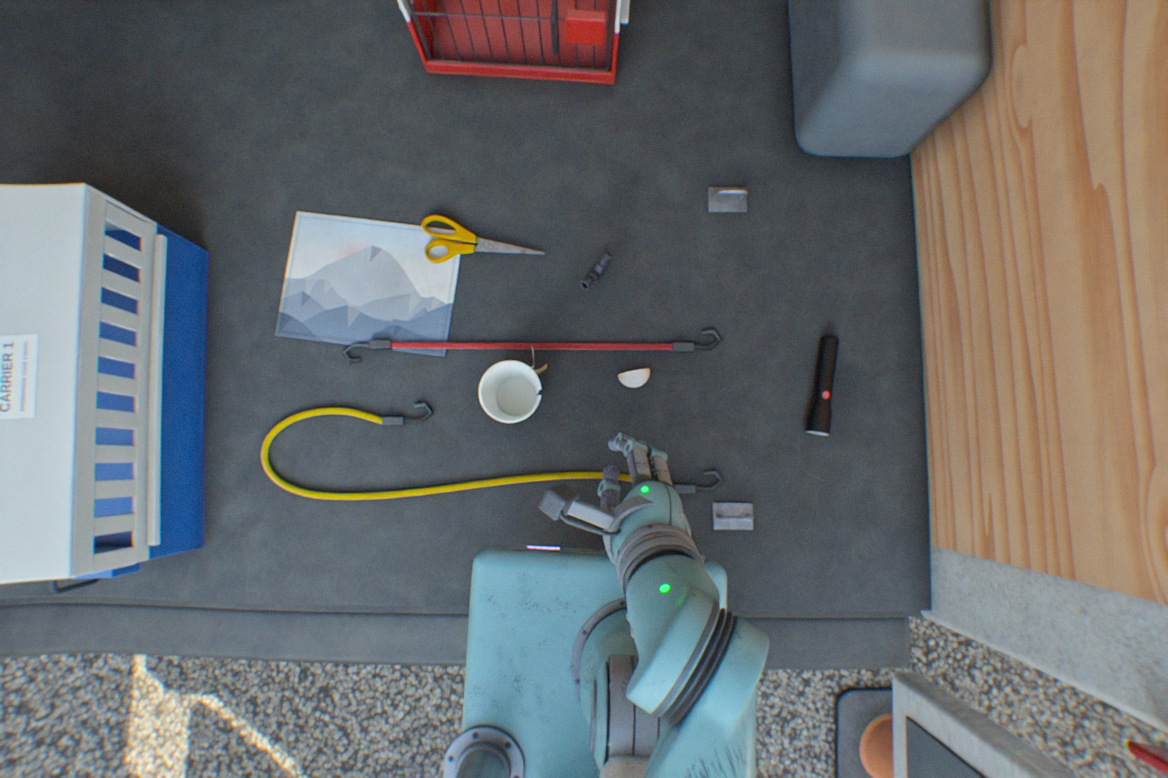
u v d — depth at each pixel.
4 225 0.790
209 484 1.042
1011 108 0.801
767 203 1.081
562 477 1.029
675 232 1.078
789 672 1.577
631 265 1.073
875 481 1.032
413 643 1.110
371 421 1.050
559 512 0.477
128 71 1.120
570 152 1.094
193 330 1.031
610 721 0.557
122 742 1.574
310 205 1.089
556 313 1.066
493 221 1.083
